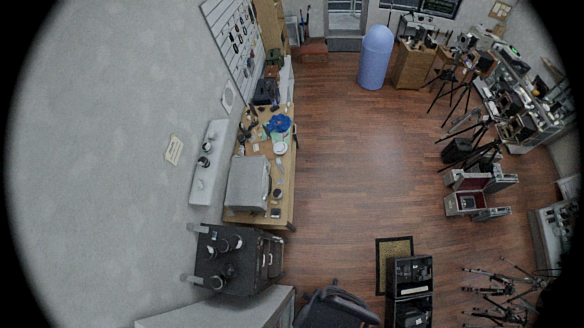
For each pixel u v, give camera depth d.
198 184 1.039
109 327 0.386
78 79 0.366
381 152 2.366
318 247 1.995
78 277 0.340
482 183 1.663
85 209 0.418
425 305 1.283
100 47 0.418
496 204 1.756
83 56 0.362
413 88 2.698
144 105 0.699
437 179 2.085
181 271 0.901
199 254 0.993
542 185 1.631
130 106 0.619
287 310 1.557
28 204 0.232
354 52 3.362
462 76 2.809
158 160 0.813
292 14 3.213
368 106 2.714
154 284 0.683
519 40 1.906
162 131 0.836
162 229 0.810
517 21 1.790
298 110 2.846
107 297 0.425
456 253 1.656
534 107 1.432
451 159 2.003
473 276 1.478
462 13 2.362
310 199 2.244
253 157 1.451
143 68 0.656
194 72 1.061
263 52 2.498
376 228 1.982
